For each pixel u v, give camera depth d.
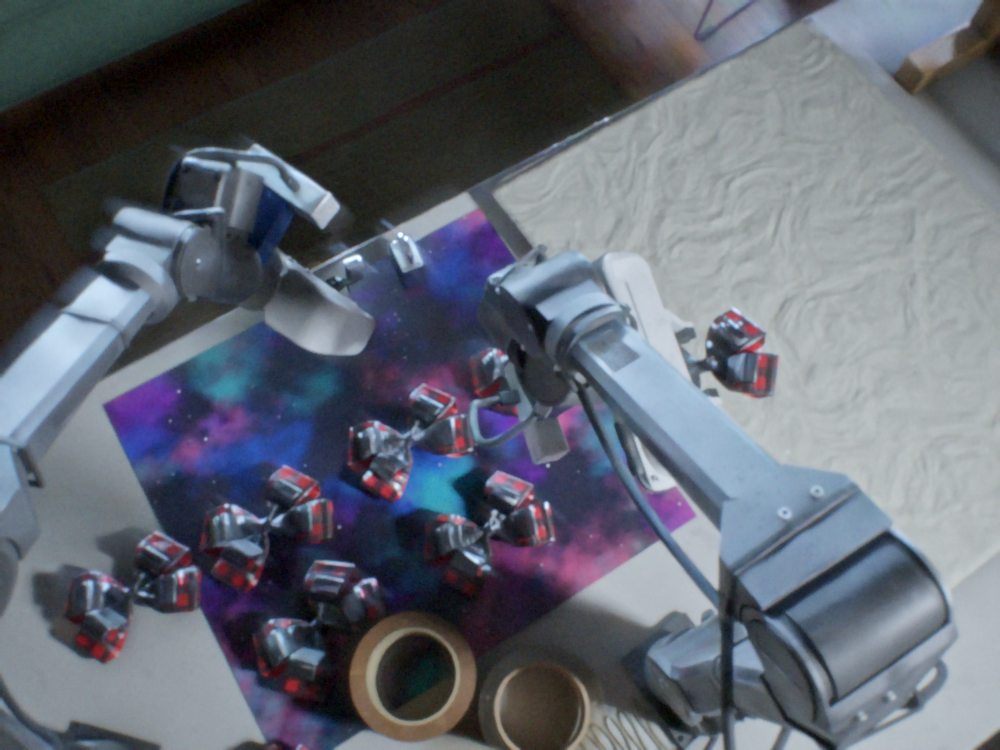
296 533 0.819
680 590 0.832
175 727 0.780
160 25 1.814
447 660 0.804
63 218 1.803
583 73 1.962
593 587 0.832
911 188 0.975
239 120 1.900
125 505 0.852
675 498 0.863
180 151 1.868
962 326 0.914
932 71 1.018
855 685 0.399
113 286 0.578
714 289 0.924
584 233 0.946
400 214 1.826
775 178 0.976
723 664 0.453
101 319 0.551
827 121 1.006
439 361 0.912
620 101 1.936
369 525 0.848
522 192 0.963
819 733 0.446
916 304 0.922
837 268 0.936
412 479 0.866
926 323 0.914
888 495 0.846
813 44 1.047
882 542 0.418
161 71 1.957
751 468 0.449
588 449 0.880
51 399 0.505
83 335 0.541
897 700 0.445
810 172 0.980
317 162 1.869
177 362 0.907
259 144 1.883
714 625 0.682
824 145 0.994
